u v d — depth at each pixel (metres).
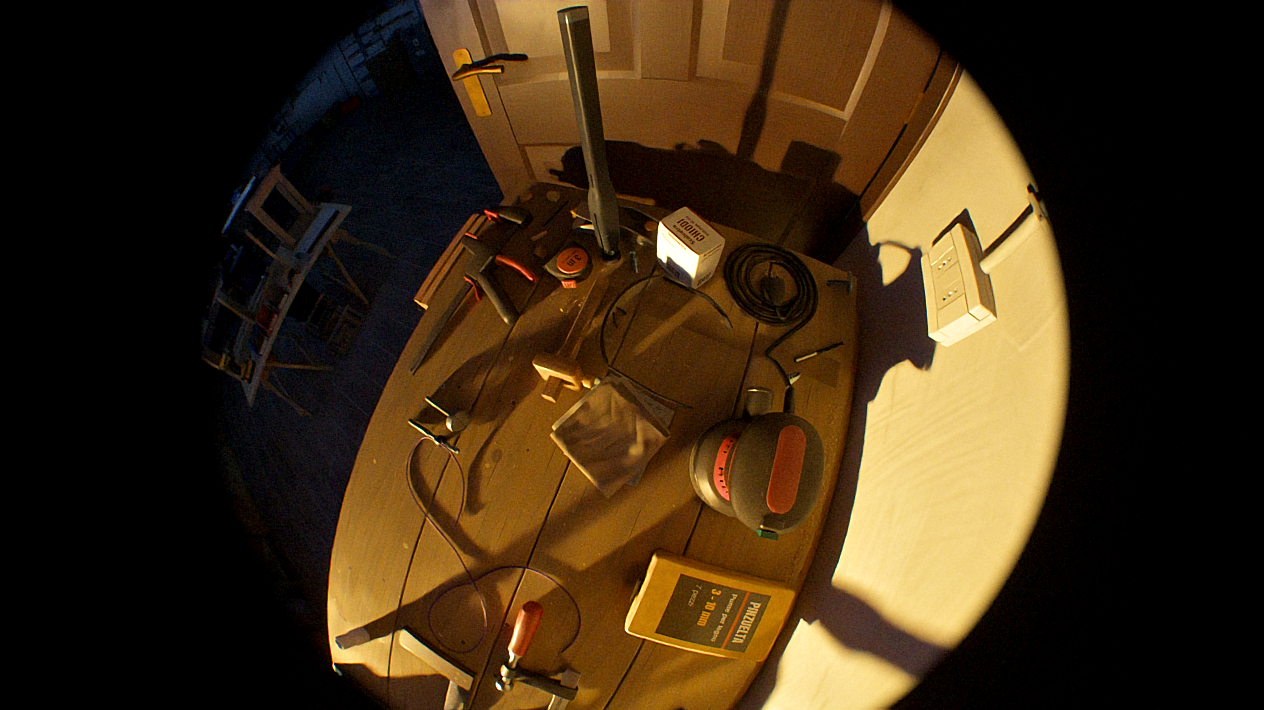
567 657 0.278
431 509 0.349
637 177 0.663
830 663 0.184
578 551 0.332
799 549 0.317
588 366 0.414
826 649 0.207
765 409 0.336
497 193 1.657
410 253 1.538
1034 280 0.107
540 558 0.329
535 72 0.433
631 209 0.469
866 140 0.405
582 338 0.405
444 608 0.297
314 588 0.823
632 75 0.425
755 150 0.521
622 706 0.246
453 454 0.376
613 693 0.260
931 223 0.288
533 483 0.362
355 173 2.039
